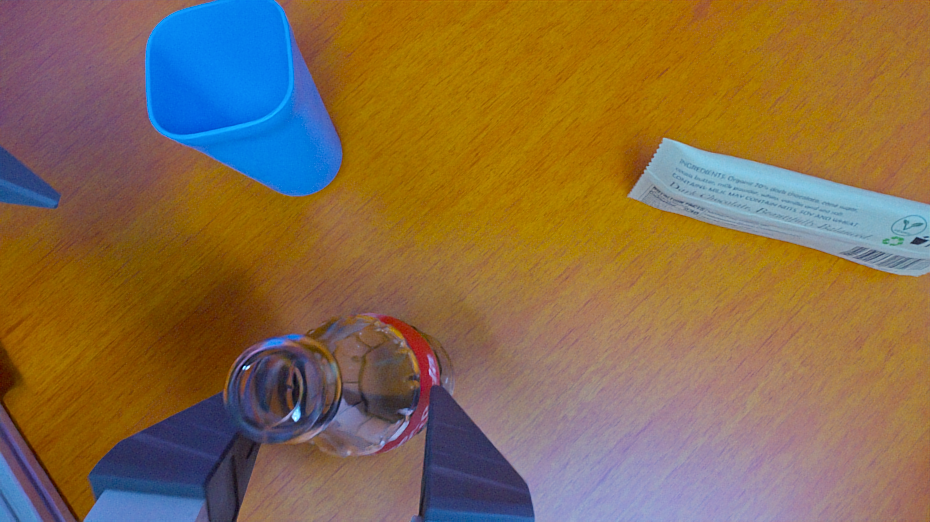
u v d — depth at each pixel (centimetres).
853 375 26.2
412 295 28.8
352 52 32.5
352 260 29.5
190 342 29.1
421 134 30.9
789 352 26.7
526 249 28.9
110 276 30.3
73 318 29.9
